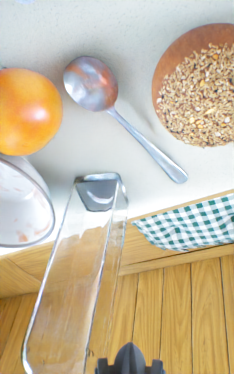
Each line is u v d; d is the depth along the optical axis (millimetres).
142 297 1023
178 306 937
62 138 342
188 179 364
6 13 255
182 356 841
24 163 319
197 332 859
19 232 407
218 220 801
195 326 873
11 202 411
